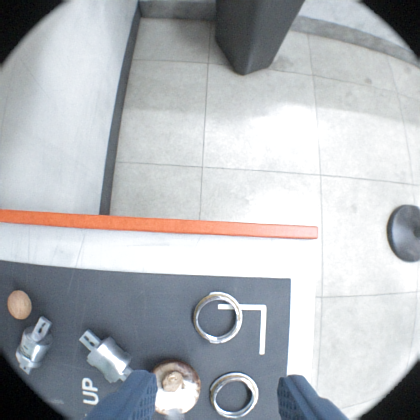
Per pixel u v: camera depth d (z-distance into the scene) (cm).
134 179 104.0
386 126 117.5
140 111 109.2
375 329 100.6
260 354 21.3
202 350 21.0
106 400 6.2
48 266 21.2
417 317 102.7
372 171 112.6
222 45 111.4
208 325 21.4
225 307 21.7
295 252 23.2
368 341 99.6
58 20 48.9
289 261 23.0
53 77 53.4
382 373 97.3
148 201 103.0
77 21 58.3
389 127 117.6
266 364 21.2
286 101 115.1
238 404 20.4
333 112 116.1
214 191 105.6
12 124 41.8
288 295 22.3
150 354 20.7
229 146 109.3
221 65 115.9
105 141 91.8
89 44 68.6
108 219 21.1
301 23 116.8
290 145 111.4
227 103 112.7
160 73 113.0
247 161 108.8
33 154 49.9
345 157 112.6
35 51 44.0
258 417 20.3
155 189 104.0
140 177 104.4
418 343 100.6
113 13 81.9
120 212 101.4
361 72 122.1
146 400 7.2
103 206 94.1
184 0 107.3
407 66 127.3
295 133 112.6
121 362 18.1
